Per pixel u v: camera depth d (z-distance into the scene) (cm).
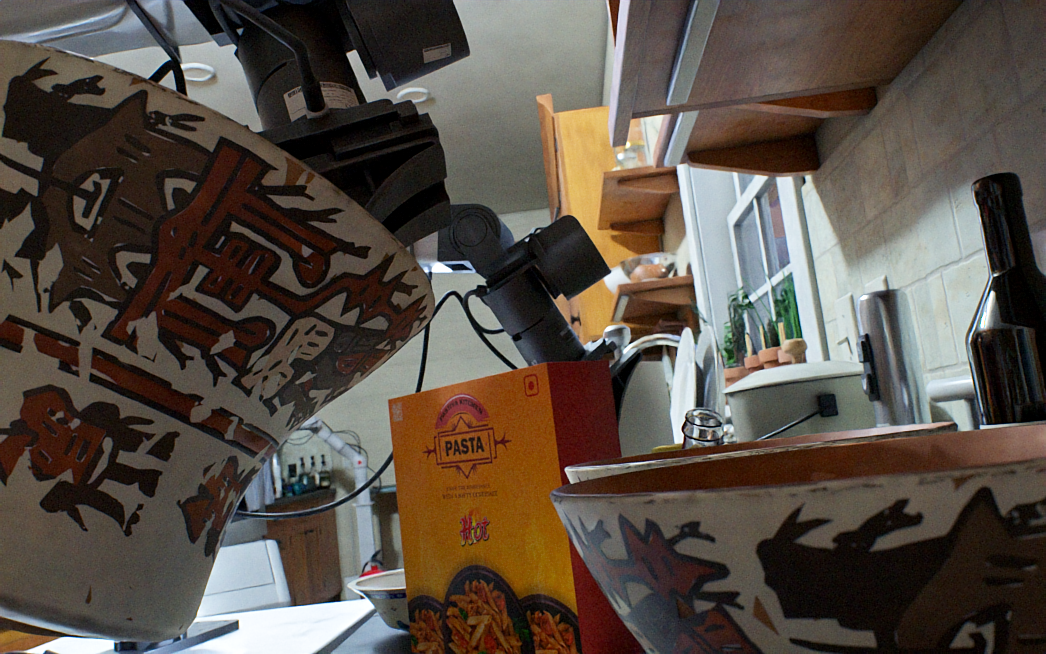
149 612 24.2
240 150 22.9
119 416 23.5
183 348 24.0
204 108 22.5
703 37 74.3
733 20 74.7
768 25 76.5
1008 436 27.9
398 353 707.8
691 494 16.0
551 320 82.5
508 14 388.9
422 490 69.7
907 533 14.2
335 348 26.9
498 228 82.2
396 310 28.0
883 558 14.4
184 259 23.1
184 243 23.0
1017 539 13.8
